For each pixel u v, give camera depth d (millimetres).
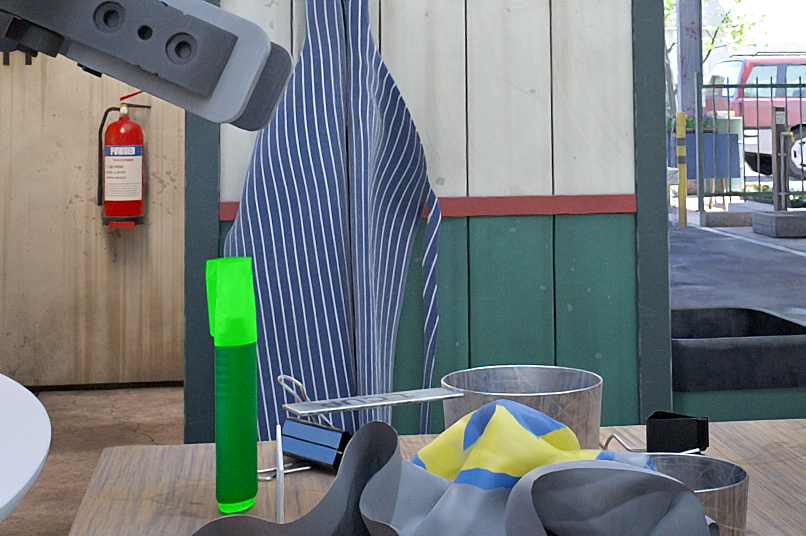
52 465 4485
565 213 2301
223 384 715
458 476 515
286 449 815
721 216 12911
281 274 2147
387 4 2290
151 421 5103
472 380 798
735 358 2517
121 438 4844
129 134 5570
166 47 306
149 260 5711
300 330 2141
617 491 485
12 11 291
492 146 2298
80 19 304
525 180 2301
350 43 2201
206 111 310
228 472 713
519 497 477
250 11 2259
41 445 1445
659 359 2303
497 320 2280
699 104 13009
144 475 790
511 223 2293
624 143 2327
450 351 2267
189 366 2203
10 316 5624
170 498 743
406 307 2262
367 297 2109
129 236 5707
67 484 4256
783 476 776
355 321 2130
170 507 726
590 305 2302
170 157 5749
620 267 2313
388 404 720
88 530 688
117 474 793
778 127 12468
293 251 2151
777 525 686
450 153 2288
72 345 5649
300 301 2144
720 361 2513
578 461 488
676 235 12119
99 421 5112
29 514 3944
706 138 14565
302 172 2156
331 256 2139
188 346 2204
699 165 12971
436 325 2198
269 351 2138
